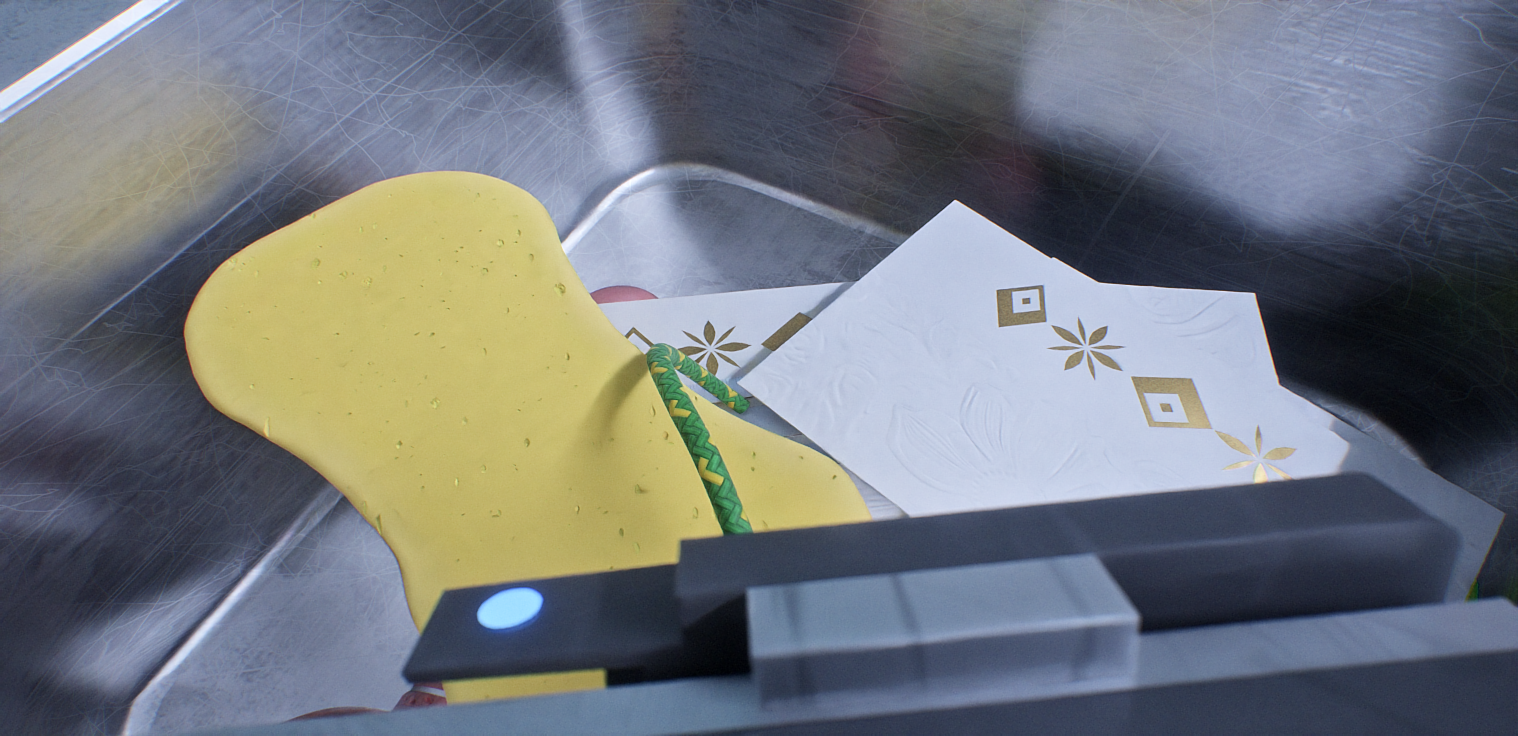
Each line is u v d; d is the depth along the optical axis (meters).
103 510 0.231
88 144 0.188
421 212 0.221
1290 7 0.213
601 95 0.335
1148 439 0.241
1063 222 0.309
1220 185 0.265
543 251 0.214
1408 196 0.238
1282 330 0.301
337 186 0.250
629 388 0.193
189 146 0.208
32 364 0.199
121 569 0.245
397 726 0.052
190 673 0.273
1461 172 0.226
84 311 0.204
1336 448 0.241
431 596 0.168
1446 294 0.258
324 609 0.283
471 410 0.190
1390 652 0.051
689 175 0.379
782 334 0.267
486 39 0.275
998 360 0.252
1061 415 0.243
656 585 0.063
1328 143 0.237
